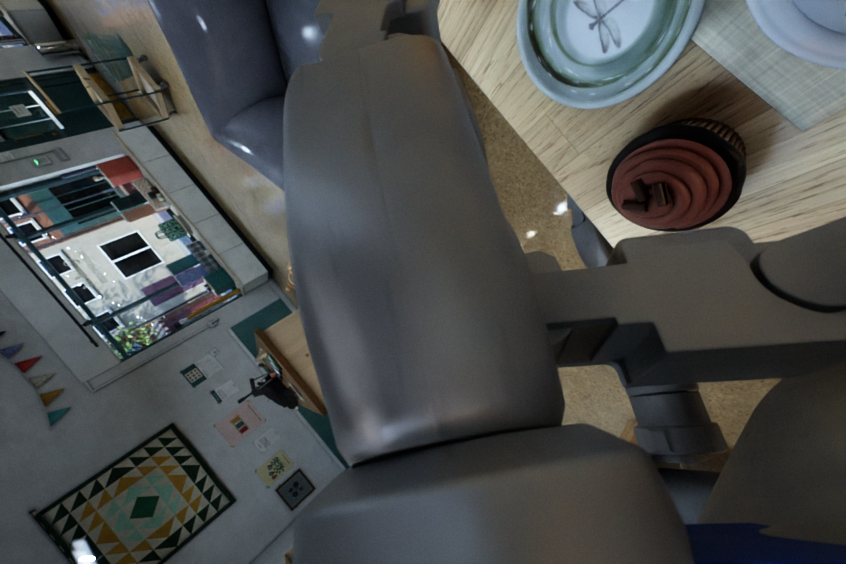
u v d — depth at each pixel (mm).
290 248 55
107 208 5465
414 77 61
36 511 4134
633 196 194
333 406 51
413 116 56
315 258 51
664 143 187
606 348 72
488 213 53
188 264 5477
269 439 5164
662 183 178
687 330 59
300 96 63
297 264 52
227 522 4699
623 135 236
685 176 178
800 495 152
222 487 4744
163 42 3162
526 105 270
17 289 4669
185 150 4949
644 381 74
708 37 184
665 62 182
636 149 202
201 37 1035
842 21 115
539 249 1504
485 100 1281
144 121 5734
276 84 1211
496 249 52
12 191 5104
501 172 1413
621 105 227
